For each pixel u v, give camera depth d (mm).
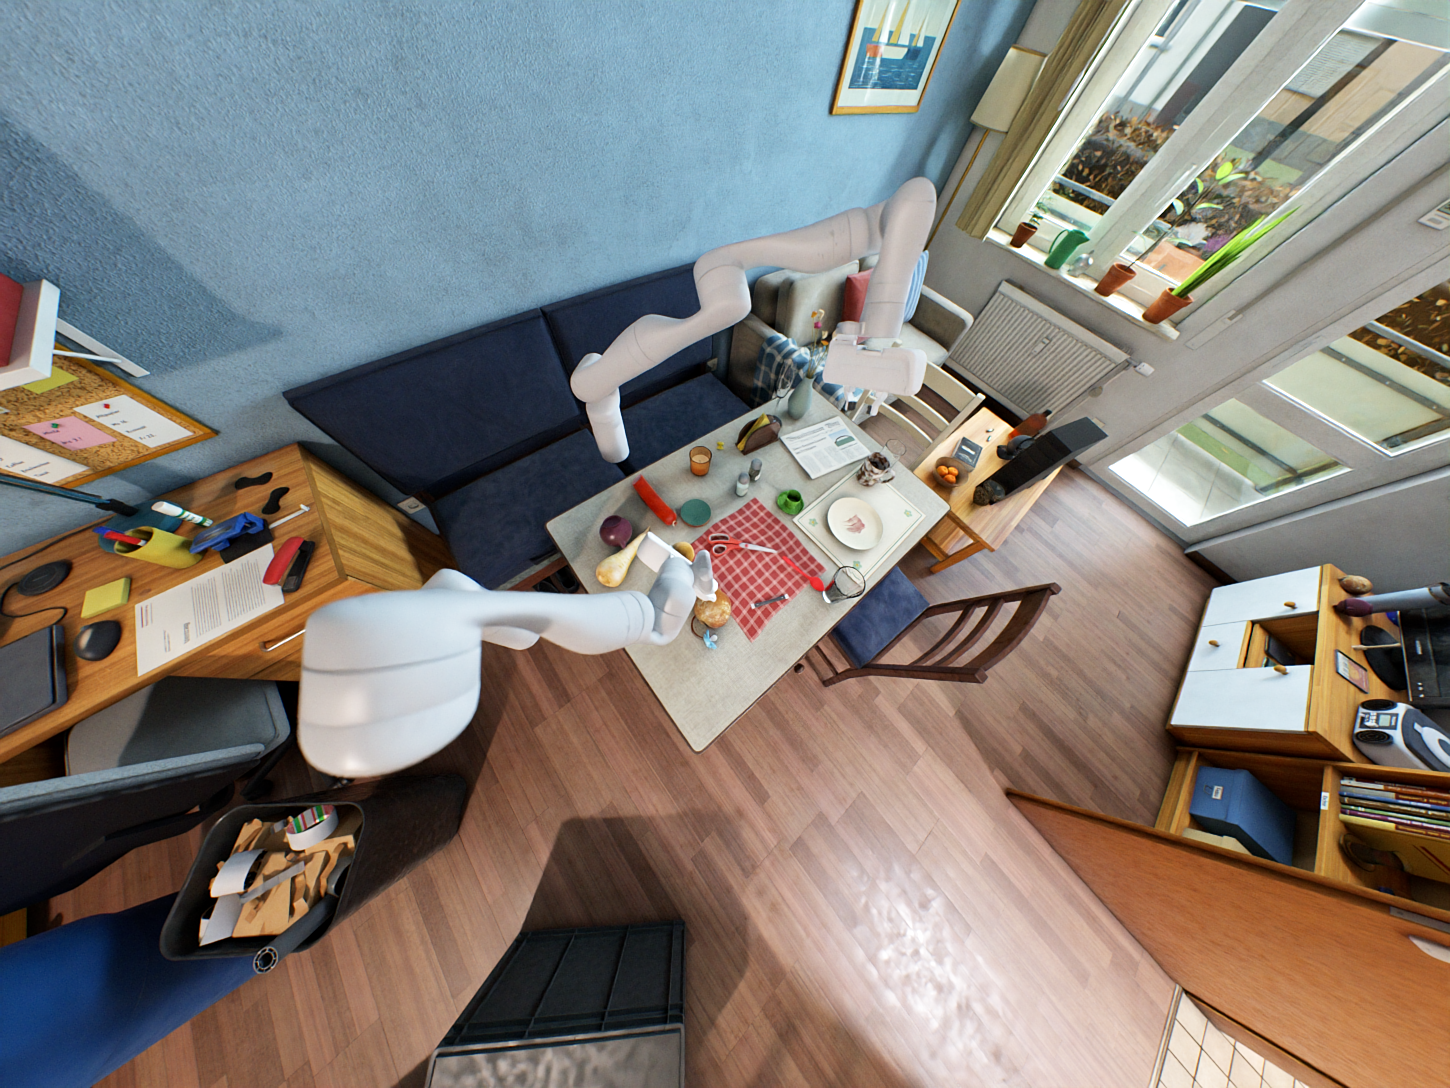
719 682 798
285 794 1137
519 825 1181
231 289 704
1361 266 1235
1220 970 954
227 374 789
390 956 994
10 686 613
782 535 996
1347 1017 727
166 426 775
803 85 1145
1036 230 1841
